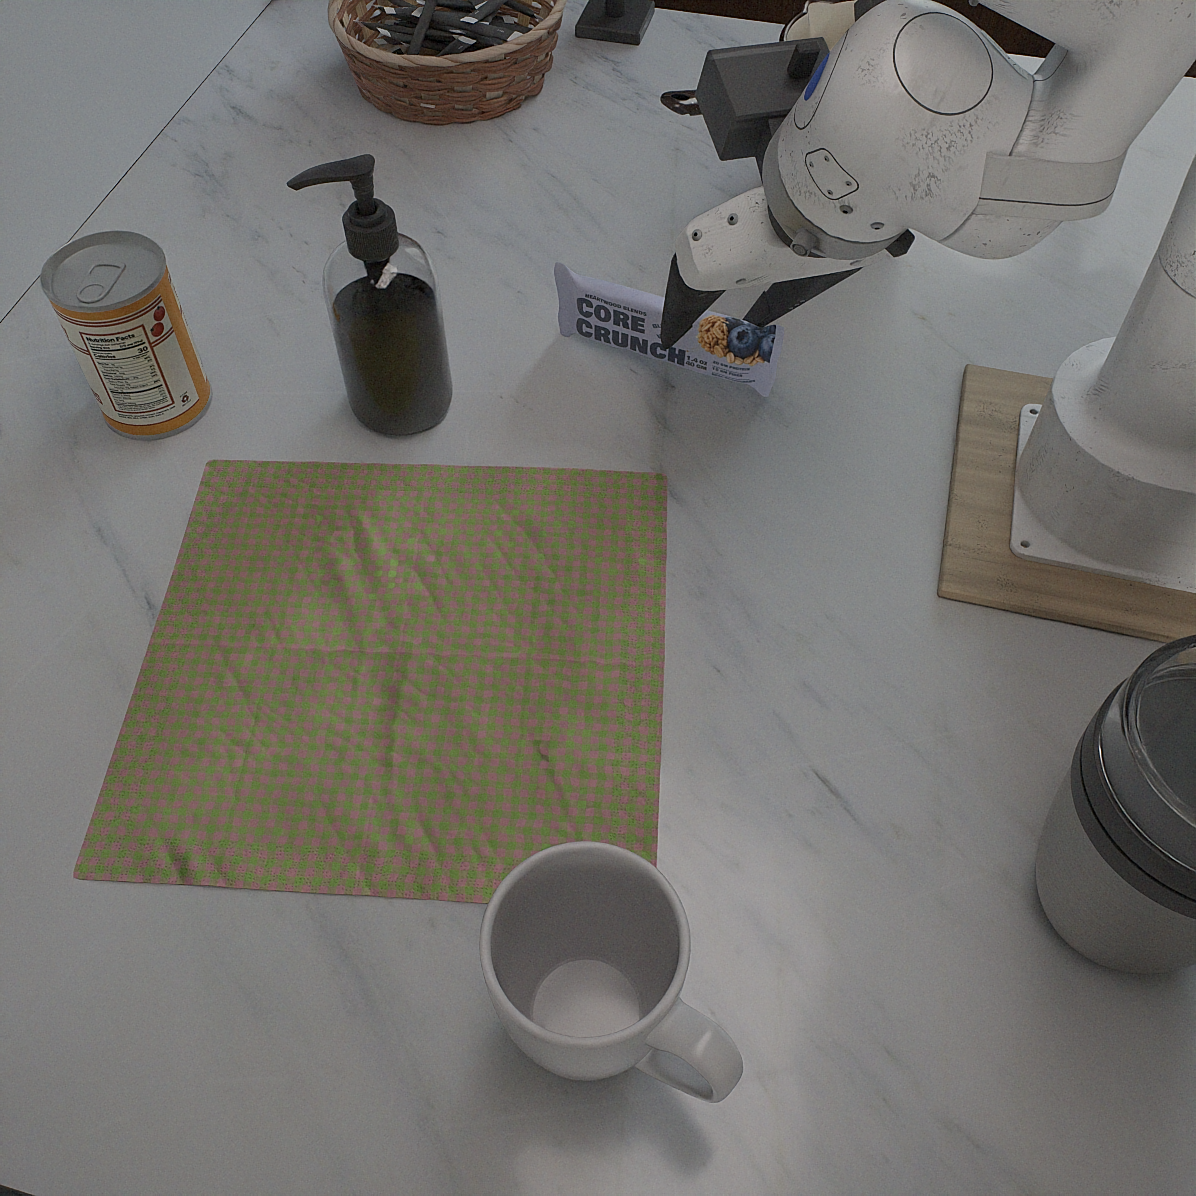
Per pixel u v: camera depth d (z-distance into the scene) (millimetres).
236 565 709
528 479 748
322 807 614
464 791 619
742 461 757
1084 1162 512
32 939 574
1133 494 641
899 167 481
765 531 723
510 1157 515
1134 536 663
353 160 647
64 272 710
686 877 591
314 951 570
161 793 619
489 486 745
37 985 561
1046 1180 508
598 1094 530
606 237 894
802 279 686
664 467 755
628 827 606
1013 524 706
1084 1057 538
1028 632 677
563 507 733
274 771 626
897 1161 513
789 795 617
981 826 606
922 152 474
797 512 732
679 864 595
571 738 637
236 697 654
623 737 637
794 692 654
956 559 697
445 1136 520
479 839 602
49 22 826
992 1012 550
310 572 705
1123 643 672
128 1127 523
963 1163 512
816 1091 530
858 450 762
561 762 628
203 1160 515
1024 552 693
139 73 936
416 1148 517
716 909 581
